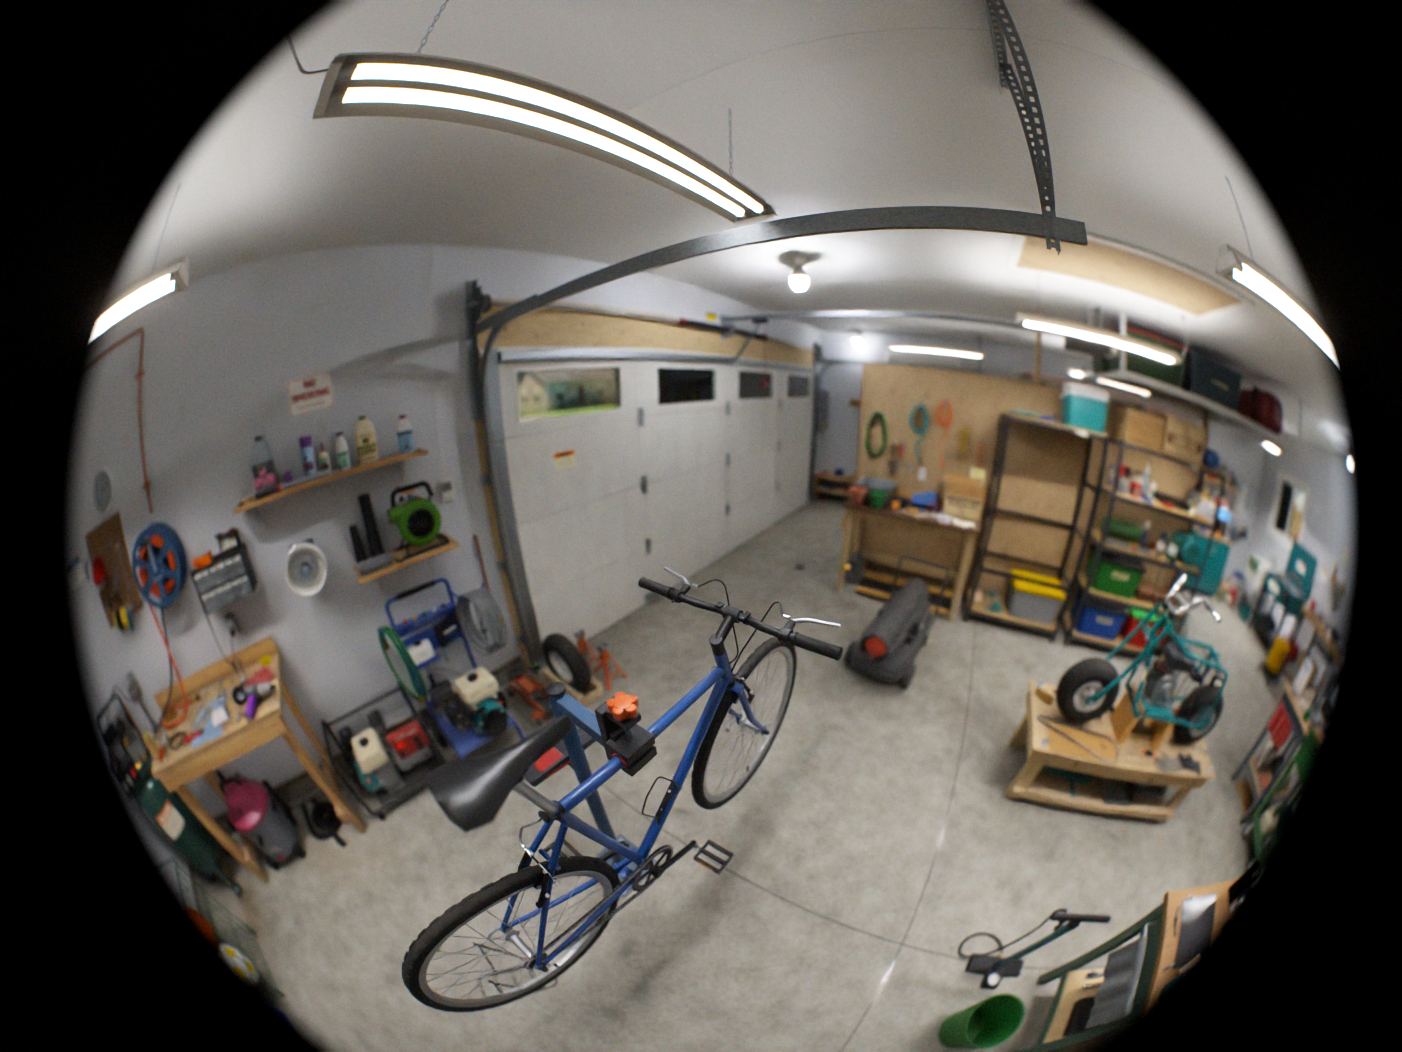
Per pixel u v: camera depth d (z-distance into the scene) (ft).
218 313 1.828
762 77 1.925
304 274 2.944
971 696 7.169
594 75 1.776
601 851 4.513
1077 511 8.275
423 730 4.861
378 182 2.270
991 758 5.527
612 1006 2.256
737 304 12.235
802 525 17.470
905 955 2.671
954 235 4.768
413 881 3.227
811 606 11.157
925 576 11.867
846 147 2.980
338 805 3.334
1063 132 1.286
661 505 11.039
